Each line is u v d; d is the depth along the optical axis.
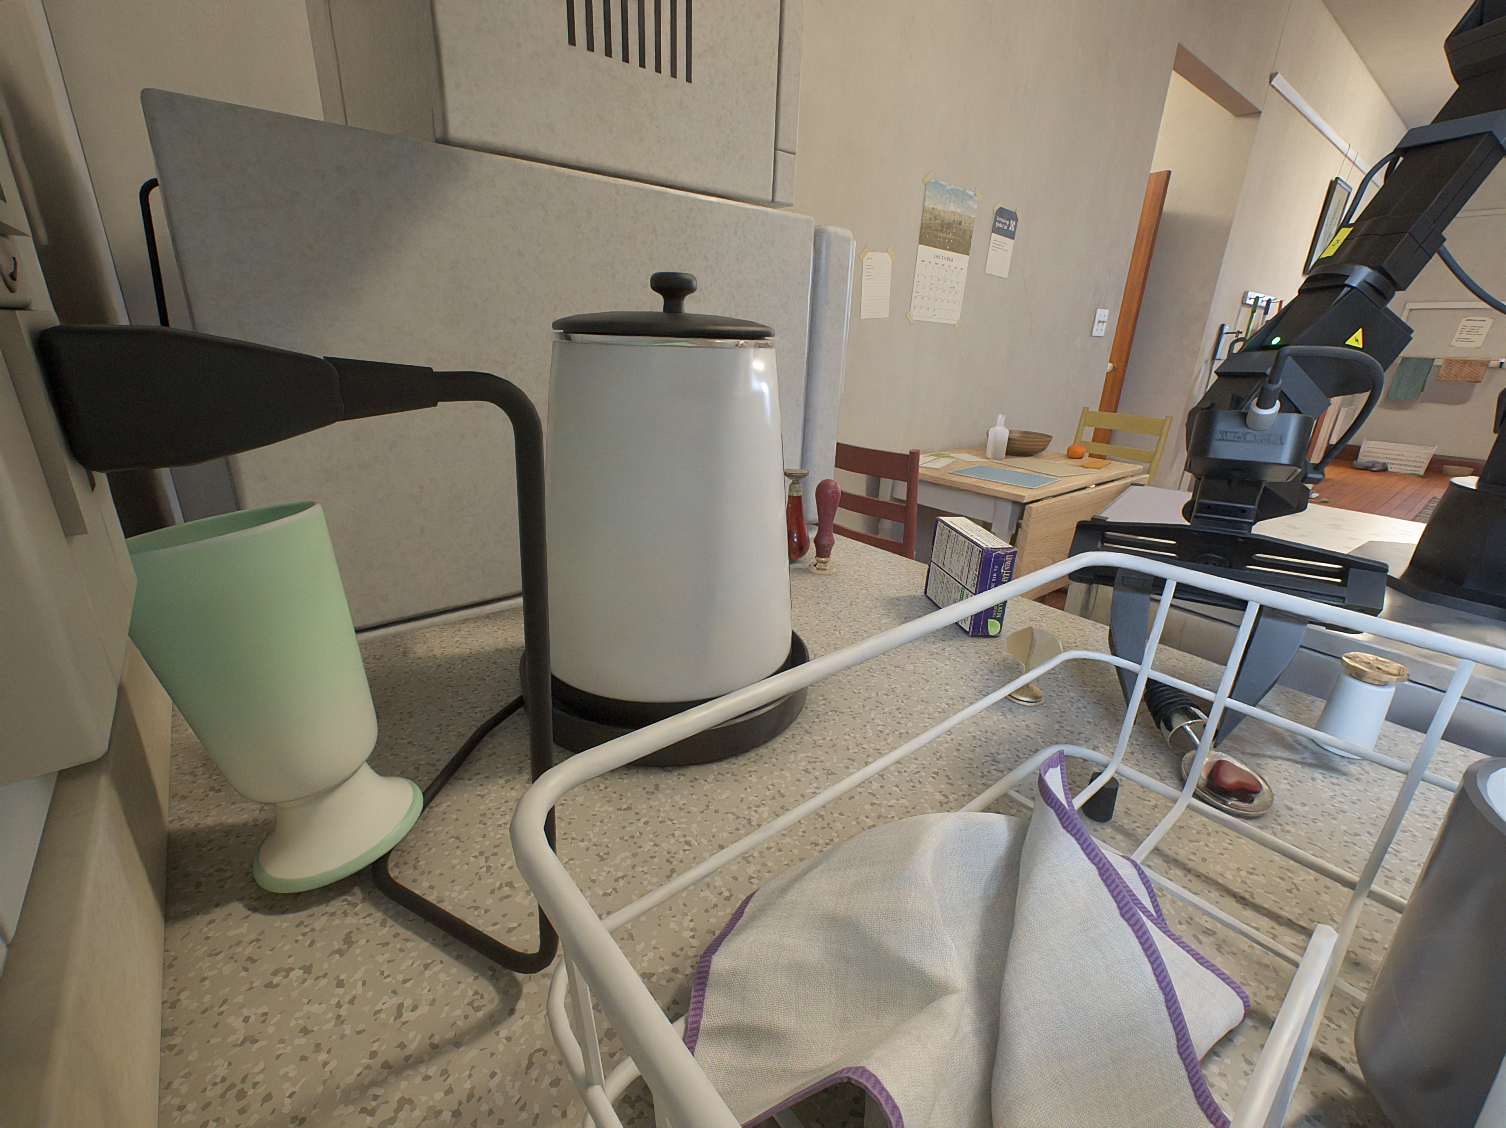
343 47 0.646
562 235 0.499
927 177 1.909
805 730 0.369
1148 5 2.393
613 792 0.314
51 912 0.163
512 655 0.441
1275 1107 0.160
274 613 0.220
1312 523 0.705
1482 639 0.429
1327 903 0.265
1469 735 0.389
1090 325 2.811
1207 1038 0.195
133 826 0.227
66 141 0.714
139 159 0.906
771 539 0.345
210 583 0.207
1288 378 0.397
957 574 0.507
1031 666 0.402
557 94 0.509
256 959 0.226
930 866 0.202
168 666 0.214
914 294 2.020
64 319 0.449
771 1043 0.181
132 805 0.232
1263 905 0.263
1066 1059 0.171
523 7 0.478
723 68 0.590
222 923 0.239
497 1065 0.197
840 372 0.736
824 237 0.669
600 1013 0.213
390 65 0.542
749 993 0.191
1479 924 0.146
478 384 0.126
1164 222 3.742
